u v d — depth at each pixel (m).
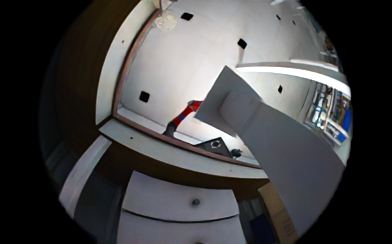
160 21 0.869
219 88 0.336
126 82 1.517
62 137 0.276
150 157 0.277
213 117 0.384
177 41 1.324
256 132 0.171
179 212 0.230
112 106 0.284
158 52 1.375
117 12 0.105
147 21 0.172
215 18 1.121
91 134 0.320
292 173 0.071
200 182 0.537
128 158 0.402
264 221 0.384
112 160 0.406
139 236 0.093
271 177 0.100
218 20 1.145
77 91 0.209
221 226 0.223
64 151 0.263
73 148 0.346
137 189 0.233
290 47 1.277
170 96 1.762
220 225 0.228
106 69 0.164
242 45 1.400
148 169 0.444
